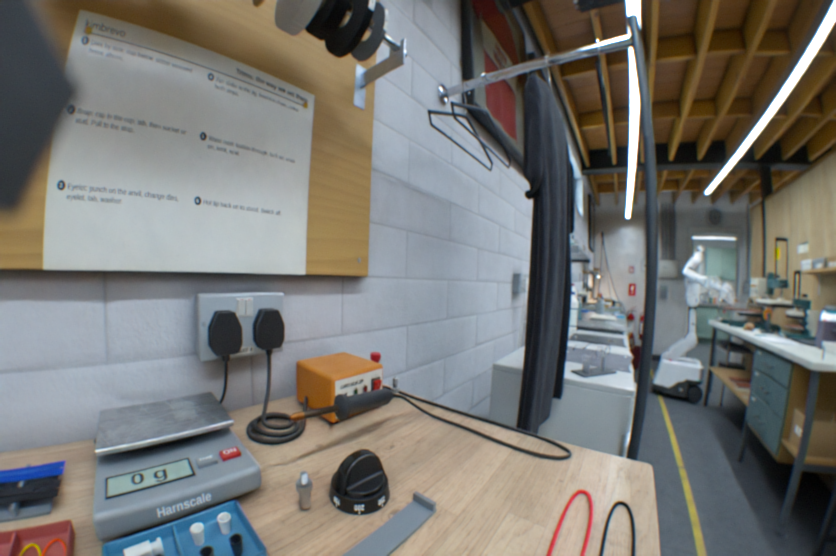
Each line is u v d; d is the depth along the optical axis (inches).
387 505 11.49
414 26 31.41
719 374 87.74
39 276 9.60
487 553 9.00
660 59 61.22
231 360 18.45
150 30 12.02
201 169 15.56
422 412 20.71
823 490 32.55
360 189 25.63
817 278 48.46
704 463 63.05
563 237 28.05
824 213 43.59
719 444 69.85
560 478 12.81
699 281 97.66
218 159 16.31
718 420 85.03
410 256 32.77
